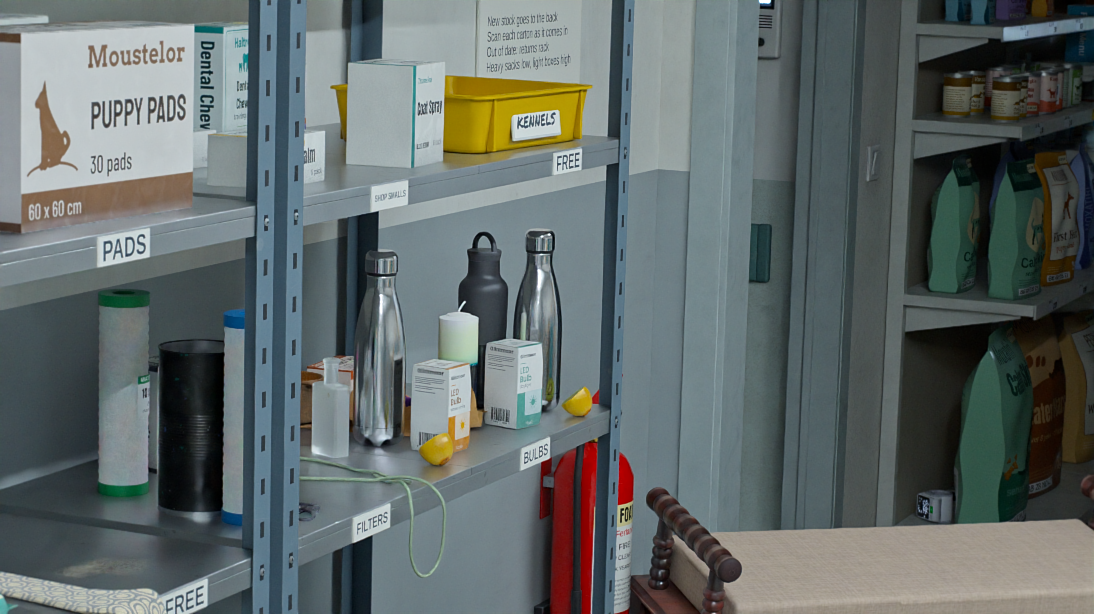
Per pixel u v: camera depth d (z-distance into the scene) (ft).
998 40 24.427
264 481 9.922
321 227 13.277
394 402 11.899
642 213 17.119
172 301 12.073
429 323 14.471
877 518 22.442
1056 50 26.482
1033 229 21.988
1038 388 23.767
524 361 12.397
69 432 11.412
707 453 17.373
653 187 17.251
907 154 21.932
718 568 15.030
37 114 8.756
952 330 23.865
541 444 12.225
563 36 15.702
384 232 13.897
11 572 9.585
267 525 9.974
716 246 17.164
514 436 12.258
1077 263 23.884
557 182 15.855
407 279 14.185
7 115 8.711
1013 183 21.826
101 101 9.048
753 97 17.329
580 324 16.362
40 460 11.232
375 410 11.878
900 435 22.654
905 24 21.798
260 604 9.978
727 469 17.512
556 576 15.903
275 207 9.922
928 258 22.301
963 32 21.610
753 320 21.793
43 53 8.752
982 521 22.325
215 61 11.234
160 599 9.304
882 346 22.212
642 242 17.163
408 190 10.801
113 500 10.751
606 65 16.370
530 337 12.753
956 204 22.061
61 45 8.830
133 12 11.570
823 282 21.068
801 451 21.284
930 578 15.836
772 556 15.916
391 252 11.854
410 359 14.301
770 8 21.282
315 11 13.026
